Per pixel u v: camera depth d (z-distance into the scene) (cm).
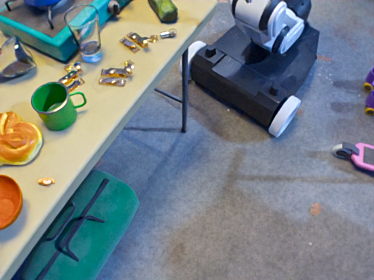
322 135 159.0
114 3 88.0
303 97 169.8
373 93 160.2
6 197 66.9
